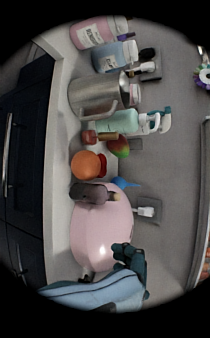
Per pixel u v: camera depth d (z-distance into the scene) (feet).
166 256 1.469
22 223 0.886
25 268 0.915
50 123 0.751
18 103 0.972
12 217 0.940
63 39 0.714
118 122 1.046
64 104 0.783
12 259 0.958
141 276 0.332
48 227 0.726
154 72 1.540
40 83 0.875
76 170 0.783
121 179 1.417
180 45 1.485
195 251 1.316
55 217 0.736
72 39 0.775
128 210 1.079
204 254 1.125
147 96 1.646
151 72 1.564
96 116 0.704
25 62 2.729
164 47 1.570
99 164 0.872
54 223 0.728
